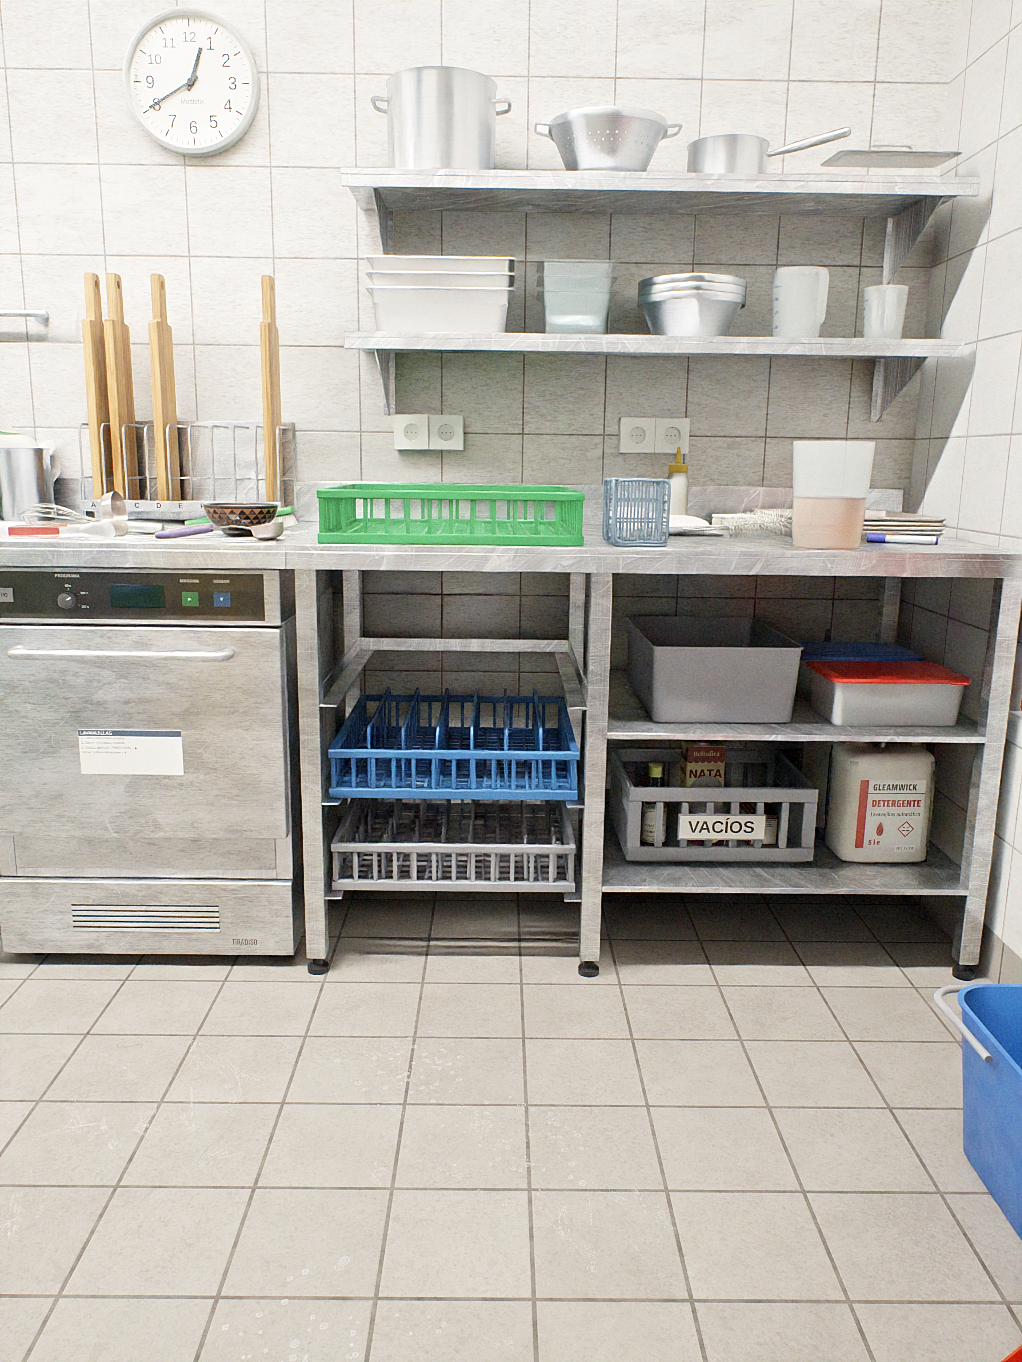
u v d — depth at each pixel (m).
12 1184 1.494
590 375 2.506
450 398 2.516
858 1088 1.749
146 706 1.991
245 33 2.344
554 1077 1.769
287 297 2.464
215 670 1.977
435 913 2.400
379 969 2.134
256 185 2.412
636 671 2.292
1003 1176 1.446
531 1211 1.454
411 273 2.217
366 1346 1.229
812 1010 1.997
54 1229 1.408
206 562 1.900
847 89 2.374
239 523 1.995
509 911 2.415
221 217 2.426
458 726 2.604
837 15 2.342
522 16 2.339
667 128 2.202
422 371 2.502
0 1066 1.780
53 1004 1.982
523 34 2.347
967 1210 1.467
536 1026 1.928
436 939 2.270
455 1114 1.666
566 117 2.147
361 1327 1.256
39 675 1.977
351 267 2.451
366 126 2.386
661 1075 1.779
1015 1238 1.415
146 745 2.006
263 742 2.007
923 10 2.341
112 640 1.963
